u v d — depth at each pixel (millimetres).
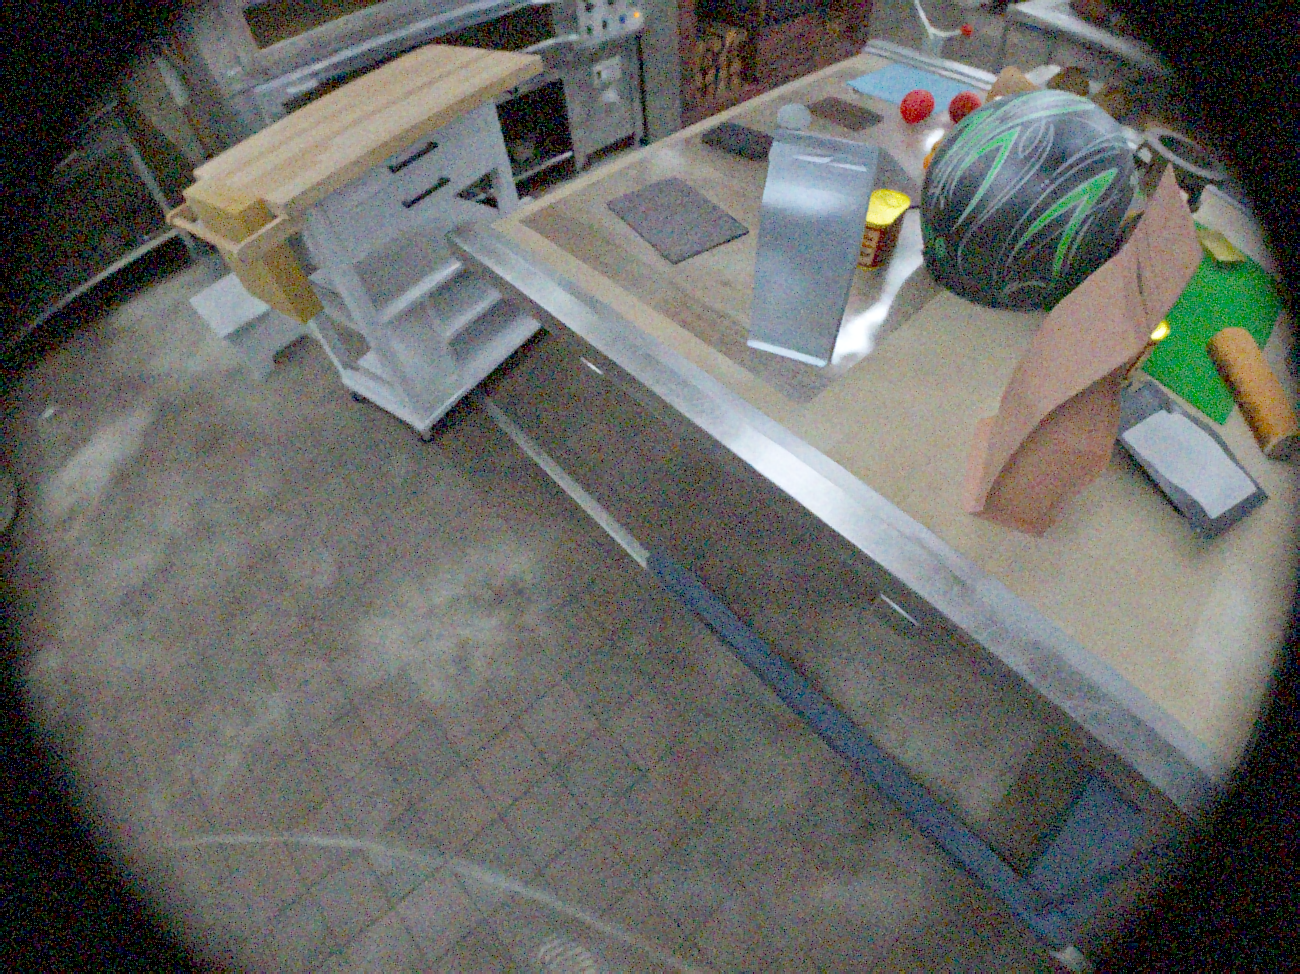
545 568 1615
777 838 1199
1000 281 734
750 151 1070
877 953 1053
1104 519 596
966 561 576
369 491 1814
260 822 1266
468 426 1942
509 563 1632
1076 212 631
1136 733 455
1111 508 603
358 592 1611
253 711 1426
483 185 2612
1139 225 440
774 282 692
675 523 1668
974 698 1329
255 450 1956
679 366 764
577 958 1091
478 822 1256
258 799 1297
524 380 2048
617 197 1020
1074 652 513
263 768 1341
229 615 1592
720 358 776
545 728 1369
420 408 1786
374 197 1343
